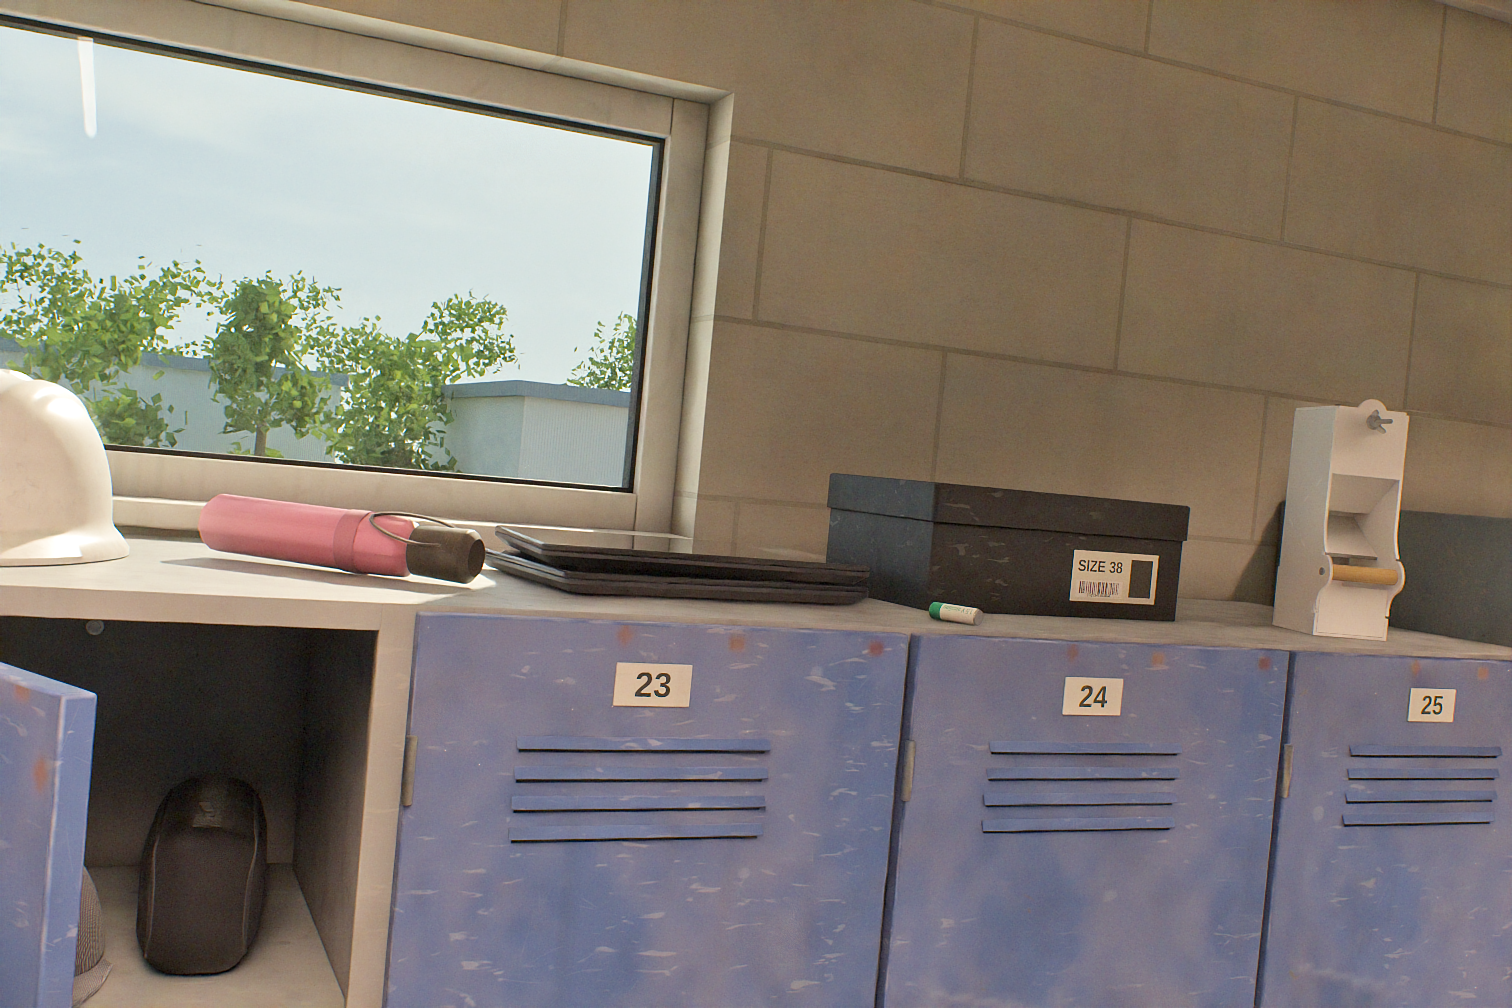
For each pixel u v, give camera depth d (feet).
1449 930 4.763
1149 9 6.078
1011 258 5.876
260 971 3.866
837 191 5.548
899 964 3.928
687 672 3.627
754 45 5.378
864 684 3.835
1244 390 6.396
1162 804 4.265
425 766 3.382
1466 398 6.940
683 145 5.531
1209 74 6.221
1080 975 4.173
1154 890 4.263
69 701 2.040
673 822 3.640
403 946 3.385
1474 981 4.823
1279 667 4.406
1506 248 6.990
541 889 3.512
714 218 5.439
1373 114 6.604
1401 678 4.612
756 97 5.393
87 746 2.066
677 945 3.663
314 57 4.979
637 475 5.558
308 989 3.773
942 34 5.691
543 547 3.982
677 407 5.582
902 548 4.631
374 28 4.953
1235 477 6.404
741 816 3.714
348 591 3.544
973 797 3.992
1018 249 5.887
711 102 5.538
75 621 4.554
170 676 4.674
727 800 3.689
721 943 3.712
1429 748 4.673
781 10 5.413
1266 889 4.472
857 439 5.643
